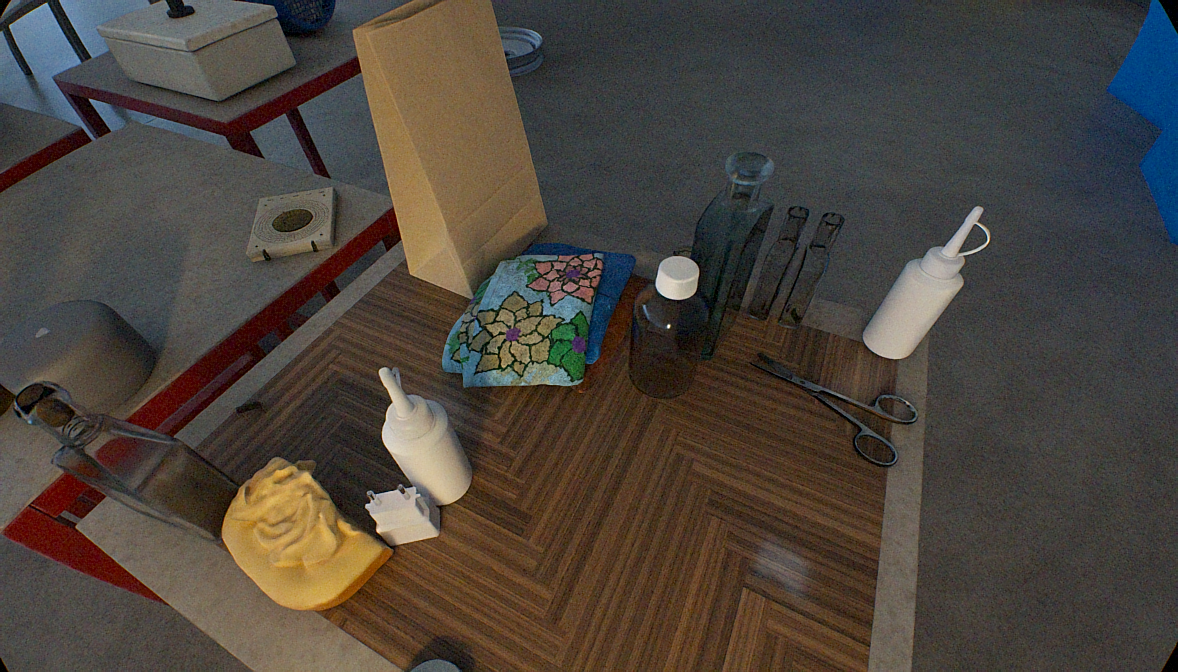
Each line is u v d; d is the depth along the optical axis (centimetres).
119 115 254.8
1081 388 131.4
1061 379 133.5
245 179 69.8
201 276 56.4
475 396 44.5
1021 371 135.6
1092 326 145.5
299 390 45.4
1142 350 139.2
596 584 34.1
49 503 40.6
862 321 49.5
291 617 33.3
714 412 42.8
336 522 32.7
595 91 259.1
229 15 84.8
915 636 95.4
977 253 167.8
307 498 33.2
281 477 34.0
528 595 33.7
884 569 34.4
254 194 67.2
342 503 38.3
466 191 47.0
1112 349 139.7
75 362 40.2
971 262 164.9
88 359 40.9
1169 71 213.3
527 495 38.3
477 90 45.1
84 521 37.8
